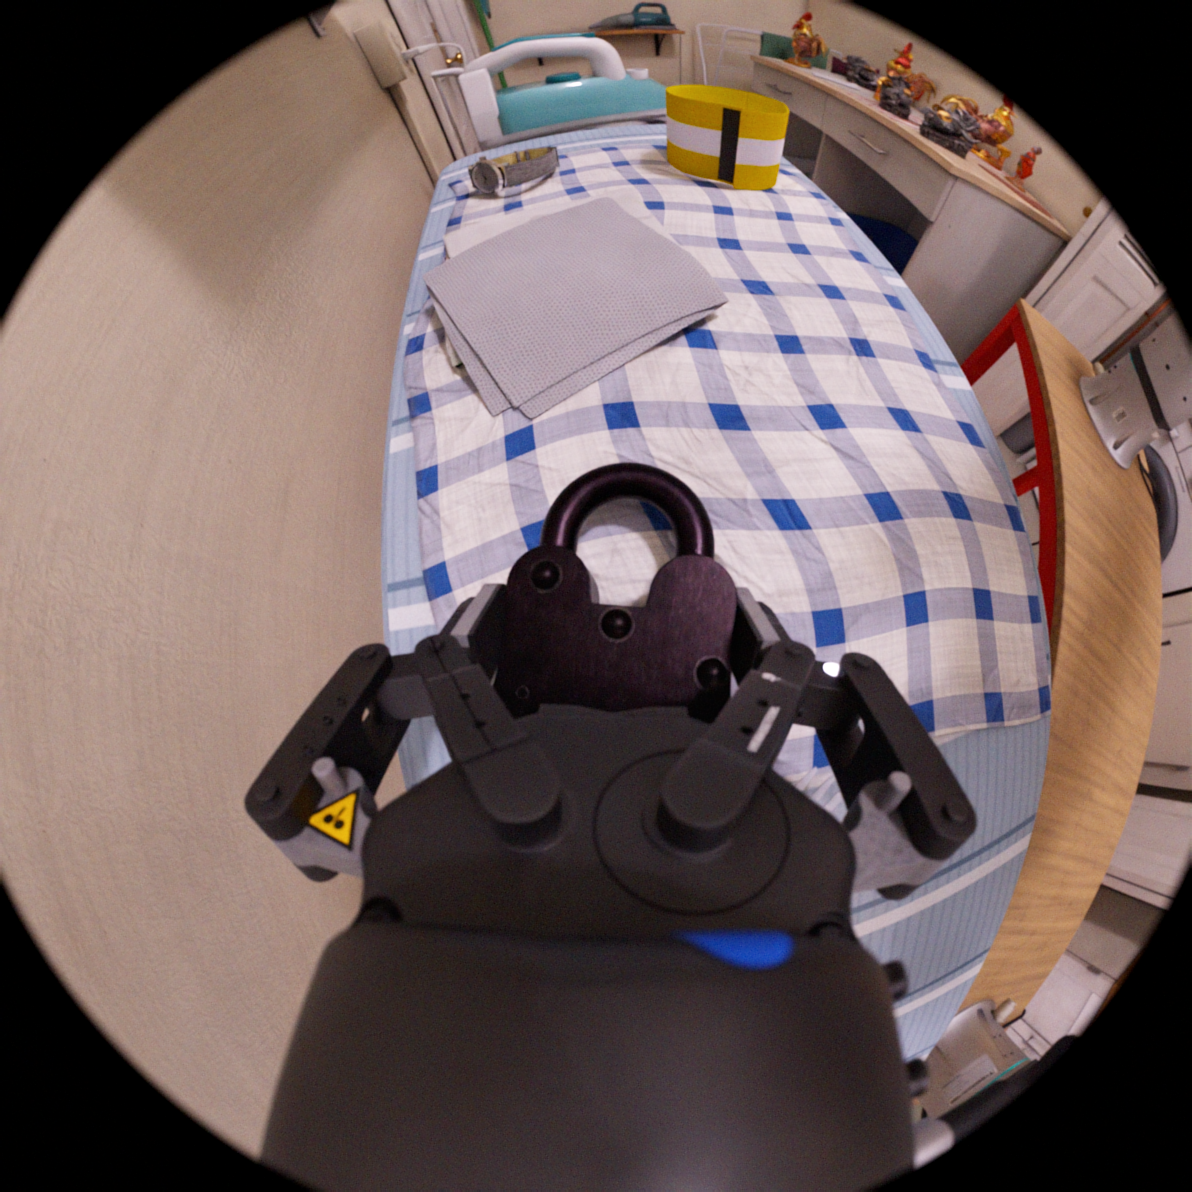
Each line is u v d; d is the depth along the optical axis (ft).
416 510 0.582
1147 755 1.075
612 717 0.264
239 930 0.325
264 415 0.571
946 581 0.466
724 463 0.534
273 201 0.411
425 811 0.189
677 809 0.165
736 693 0.247
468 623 0.370
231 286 0.404
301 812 0.184
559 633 0.422
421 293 0.676
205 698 0.422
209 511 0.457
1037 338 0.836
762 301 0.572
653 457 0.547
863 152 1.498
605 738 0.243
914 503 0.489
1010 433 2.964
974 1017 0.440
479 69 0.523
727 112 0.423
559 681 0.415
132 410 0.277
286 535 0.650
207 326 0.381
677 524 0.450
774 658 0.307
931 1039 0.293
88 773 0.189
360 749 0.262
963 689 0.434
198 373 0.391
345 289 0.773
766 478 0.523
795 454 0.523
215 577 0.470
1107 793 0.543
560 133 0.842
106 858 0.168
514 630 0.428
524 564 0.437
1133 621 0.617
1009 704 0.416
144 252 0.182
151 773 0.291
